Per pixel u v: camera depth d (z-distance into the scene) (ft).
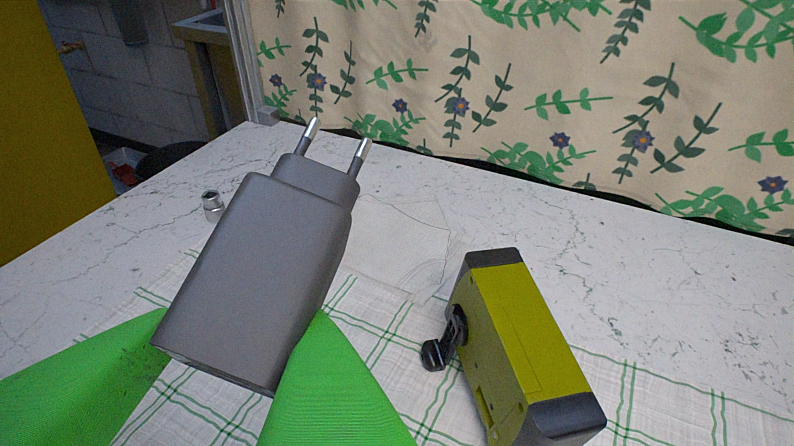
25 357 1.481
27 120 3.638
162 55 6.241
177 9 5.661
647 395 1.336
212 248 0.383
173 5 5.656
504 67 2.082
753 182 1.820
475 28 2.031
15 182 3.640
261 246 0.389
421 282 1.679
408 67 2.263
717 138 1.778
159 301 1.659
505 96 2.150
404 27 2.163
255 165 2.402
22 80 3.545
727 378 1.378
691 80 1.731
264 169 2.369
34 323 1.592
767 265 1.754
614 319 1.564
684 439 1.231
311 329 0.393
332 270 0.423
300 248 0.394
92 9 6.390
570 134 2.052
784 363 1.413
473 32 2.043
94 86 7.385
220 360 0.347
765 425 1.255
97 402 0.321
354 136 3.264
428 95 2.266
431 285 1.678
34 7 3.524
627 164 2.046
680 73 1.750
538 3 1.858
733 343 1.476
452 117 2.306
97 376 0.328
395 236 1.884
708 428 1.253
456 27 2.053
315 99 2.616
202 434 1.268
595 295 1.652
